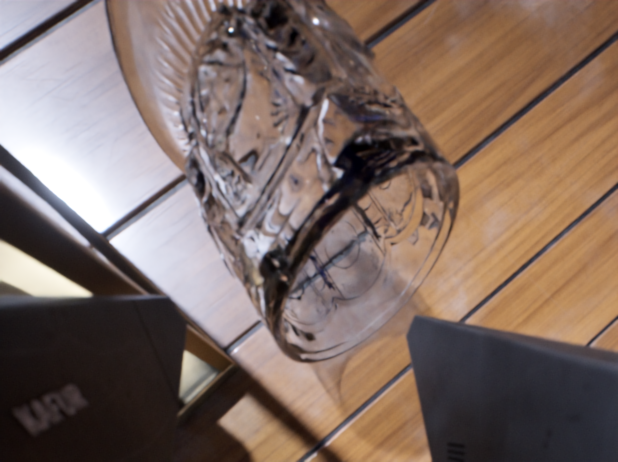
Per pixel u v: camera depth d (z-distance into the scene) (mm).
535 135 190
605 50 194
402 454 198
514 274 201
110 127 143
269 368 173
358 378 185
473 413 63
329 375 181
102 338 50
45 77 136
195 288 160
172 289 157
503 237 194
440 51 171
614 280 217
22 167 118
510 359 50
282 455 181
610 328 223
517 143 188
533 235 199
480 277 194
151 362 65
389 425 193
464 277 192
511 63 181
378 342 185
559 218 201
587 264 210
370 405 190
